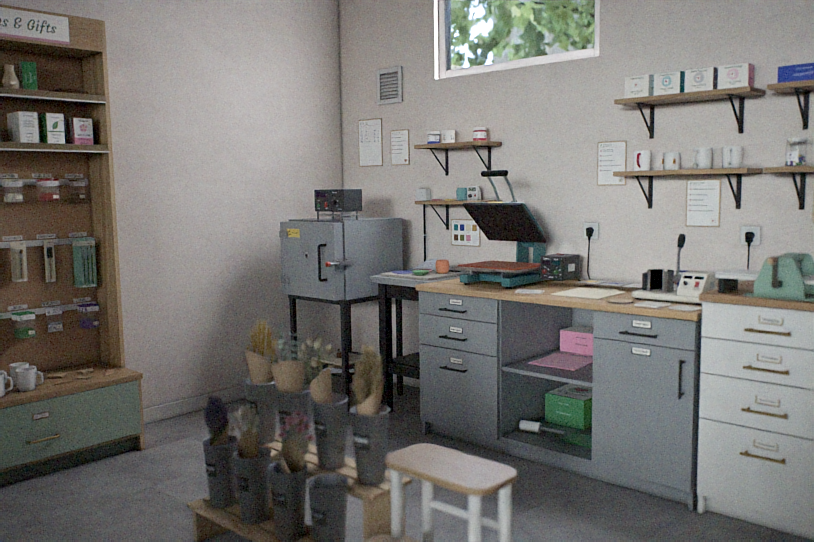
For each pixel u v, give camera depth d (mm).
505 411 3602
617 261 3822
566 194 3988
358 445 2434
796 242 3240
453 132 4345
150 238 4149
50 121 3536
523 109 4121
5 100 3551
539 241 3790
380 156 4898
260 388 2811
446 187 4547
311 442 3842
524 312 3666
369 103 4928
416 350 4846
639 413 3066
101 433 3581
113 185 3728
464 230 4478
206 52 4329
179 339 4322
